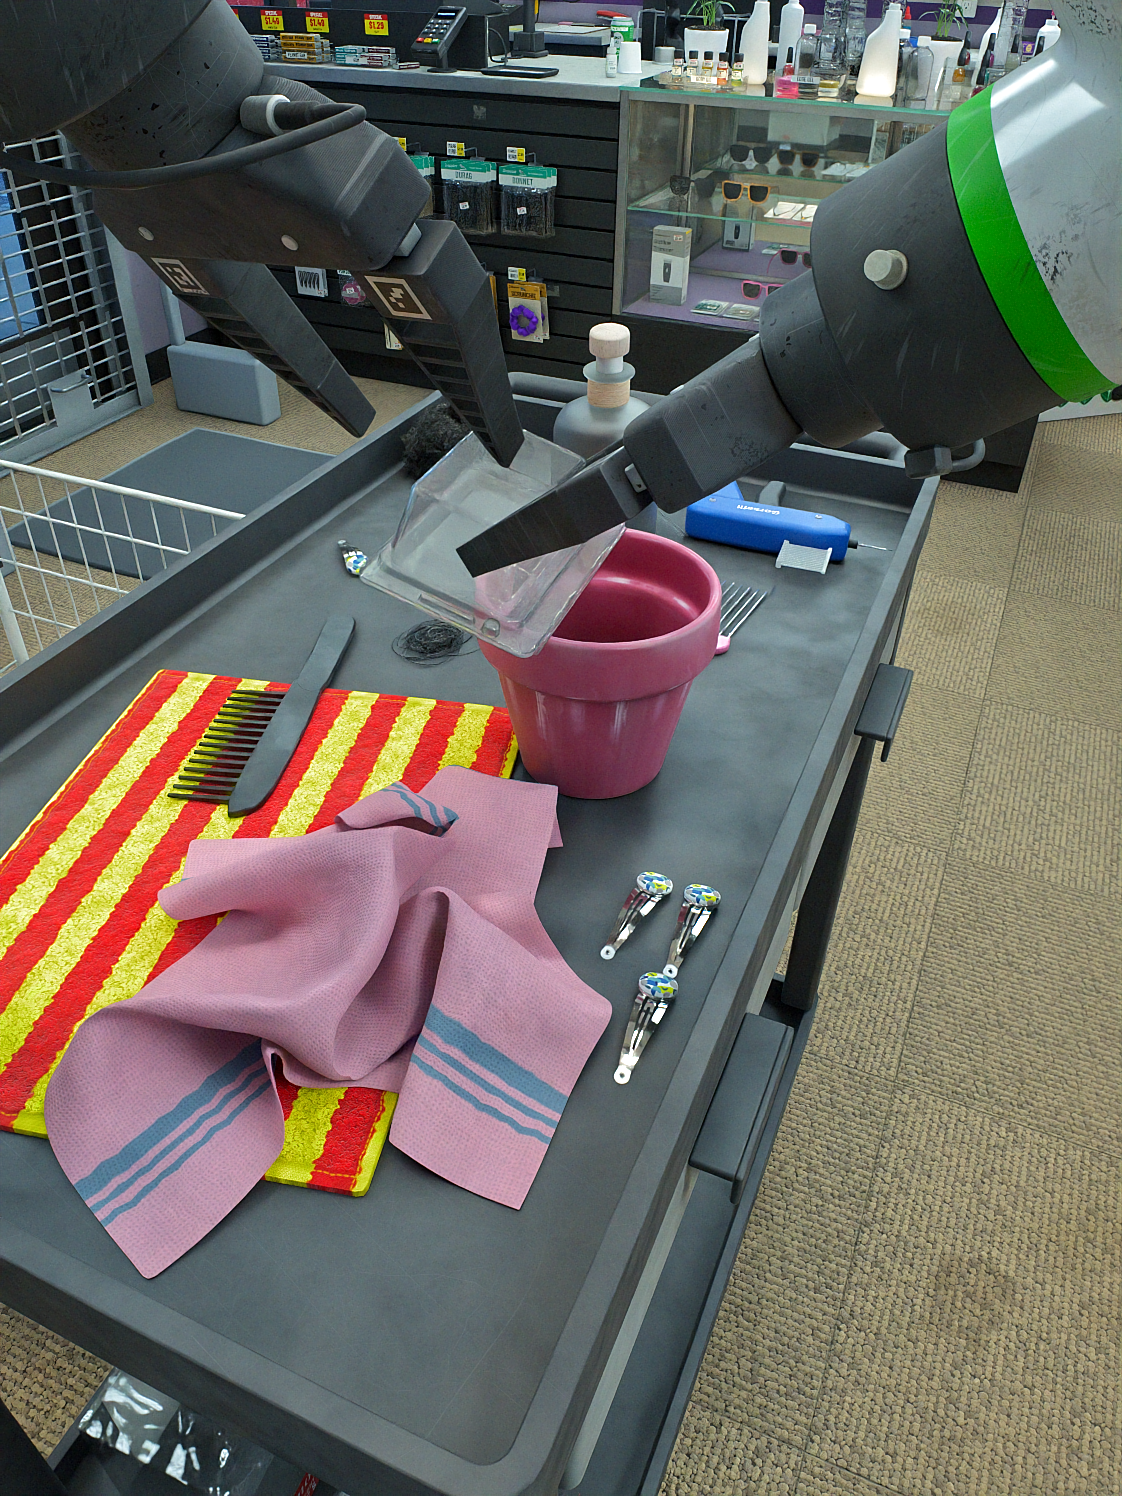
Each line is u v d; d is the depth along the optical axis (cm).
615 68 292.3
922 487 94.7
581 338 324.8
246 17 322.9
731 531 92.5
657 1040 53.0
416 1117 47.6
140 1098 49.0
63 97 28.6
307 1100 49.6
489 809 62.5
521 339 324.9
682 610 67.2
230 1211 45.7
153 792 66.5
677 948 57.2
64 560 265.0
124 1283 39.3
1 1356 119.5
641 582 69.3
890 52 265.6
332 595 86.4
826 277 35.7
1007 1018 159.0
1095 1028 157.6
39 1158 47.5
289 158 32.3
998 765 206.2
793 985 134.6
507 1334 41.9
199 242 37.3
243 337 45.8
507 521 45.1
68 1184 46.5
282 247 35.0
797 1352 121.5
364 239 33.0
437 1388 40.3
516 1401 40.0
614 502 40.0
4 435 322.2
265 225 34.2
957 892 179.4
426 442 100.6
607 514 40.4
